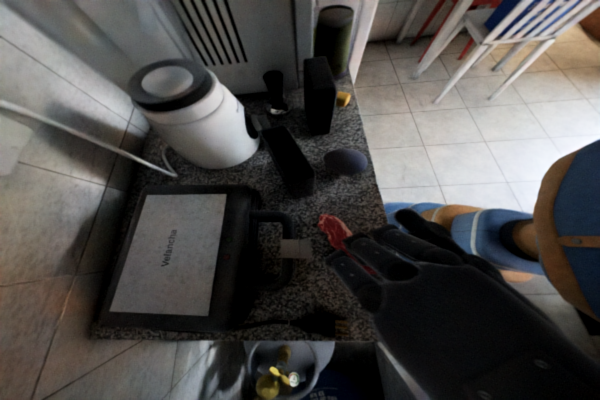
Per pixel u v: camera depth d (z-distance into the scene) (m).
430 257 0.101
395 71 1.608
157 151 0.423
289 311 0.285
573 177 0.287
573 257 0.253
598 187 0.253
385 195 1.207
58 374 0.267
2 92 0.238
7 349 0.225
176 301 0.218
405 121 1.407
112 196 0.363
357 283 0.106
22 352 0.236
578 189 0.271
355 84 1.591
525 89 1.422
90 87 0.340
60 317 0.274
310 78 0.293
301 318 0.280
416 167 1.261
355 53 0.801
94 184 0.334
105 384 0.324
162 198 0.270
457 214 0.581
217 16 0.294
